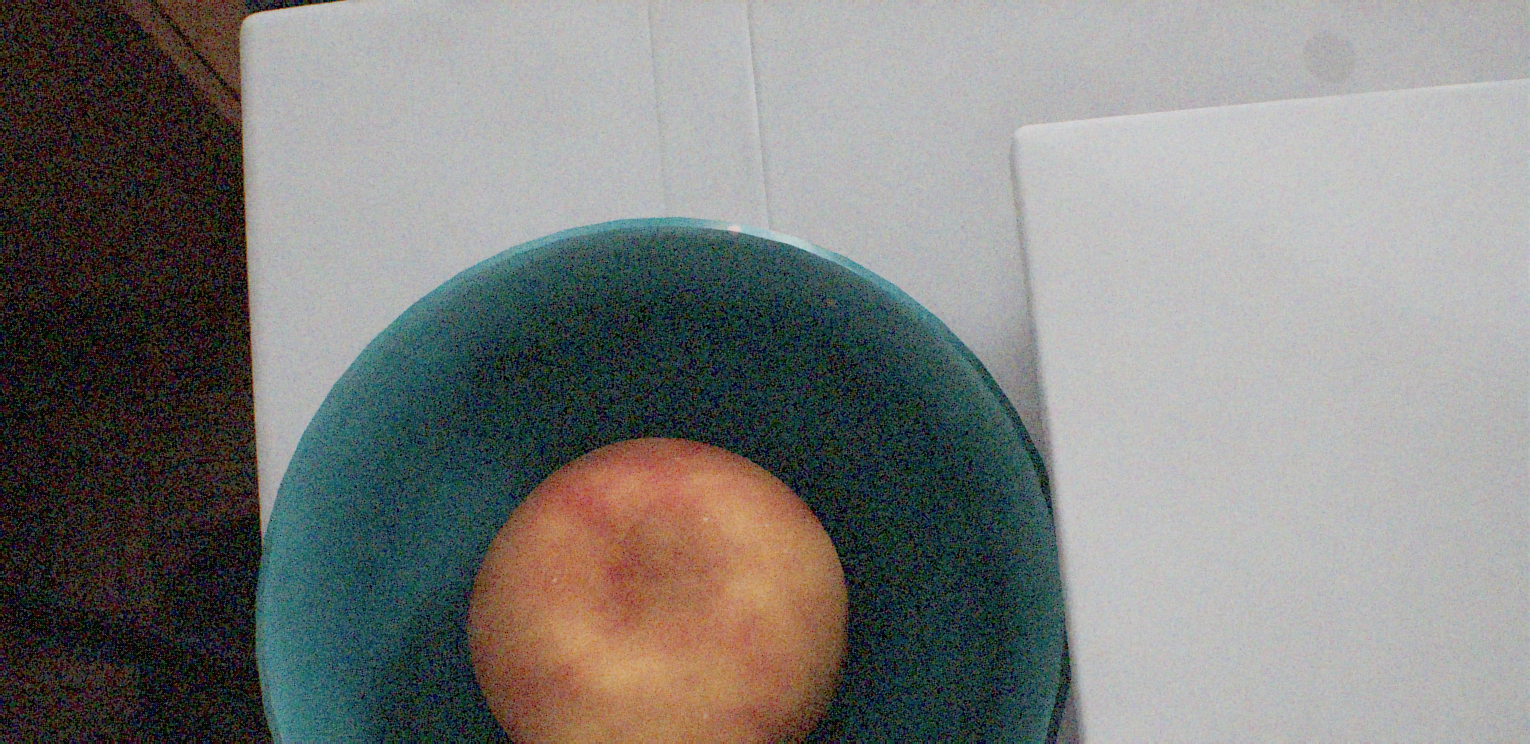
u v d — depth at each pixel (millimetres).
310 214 475
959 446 417
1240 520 377
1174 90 471
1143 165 390
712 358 440
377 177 475
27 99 1087
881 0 478
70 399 1602
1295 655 372
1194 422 381
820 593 397
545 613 391
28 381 1606
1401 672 370
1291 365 382
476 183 474
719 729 385
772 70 476
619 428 446
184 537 1578
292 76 481
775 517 397
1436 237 385
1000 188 468
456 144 476
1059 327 385
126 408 1599
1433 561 374
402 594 434
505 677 395
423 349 412
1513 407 378
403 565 434
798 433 443
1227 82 471
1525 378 379
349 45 482
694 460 403
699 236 407
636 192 472
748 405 444
